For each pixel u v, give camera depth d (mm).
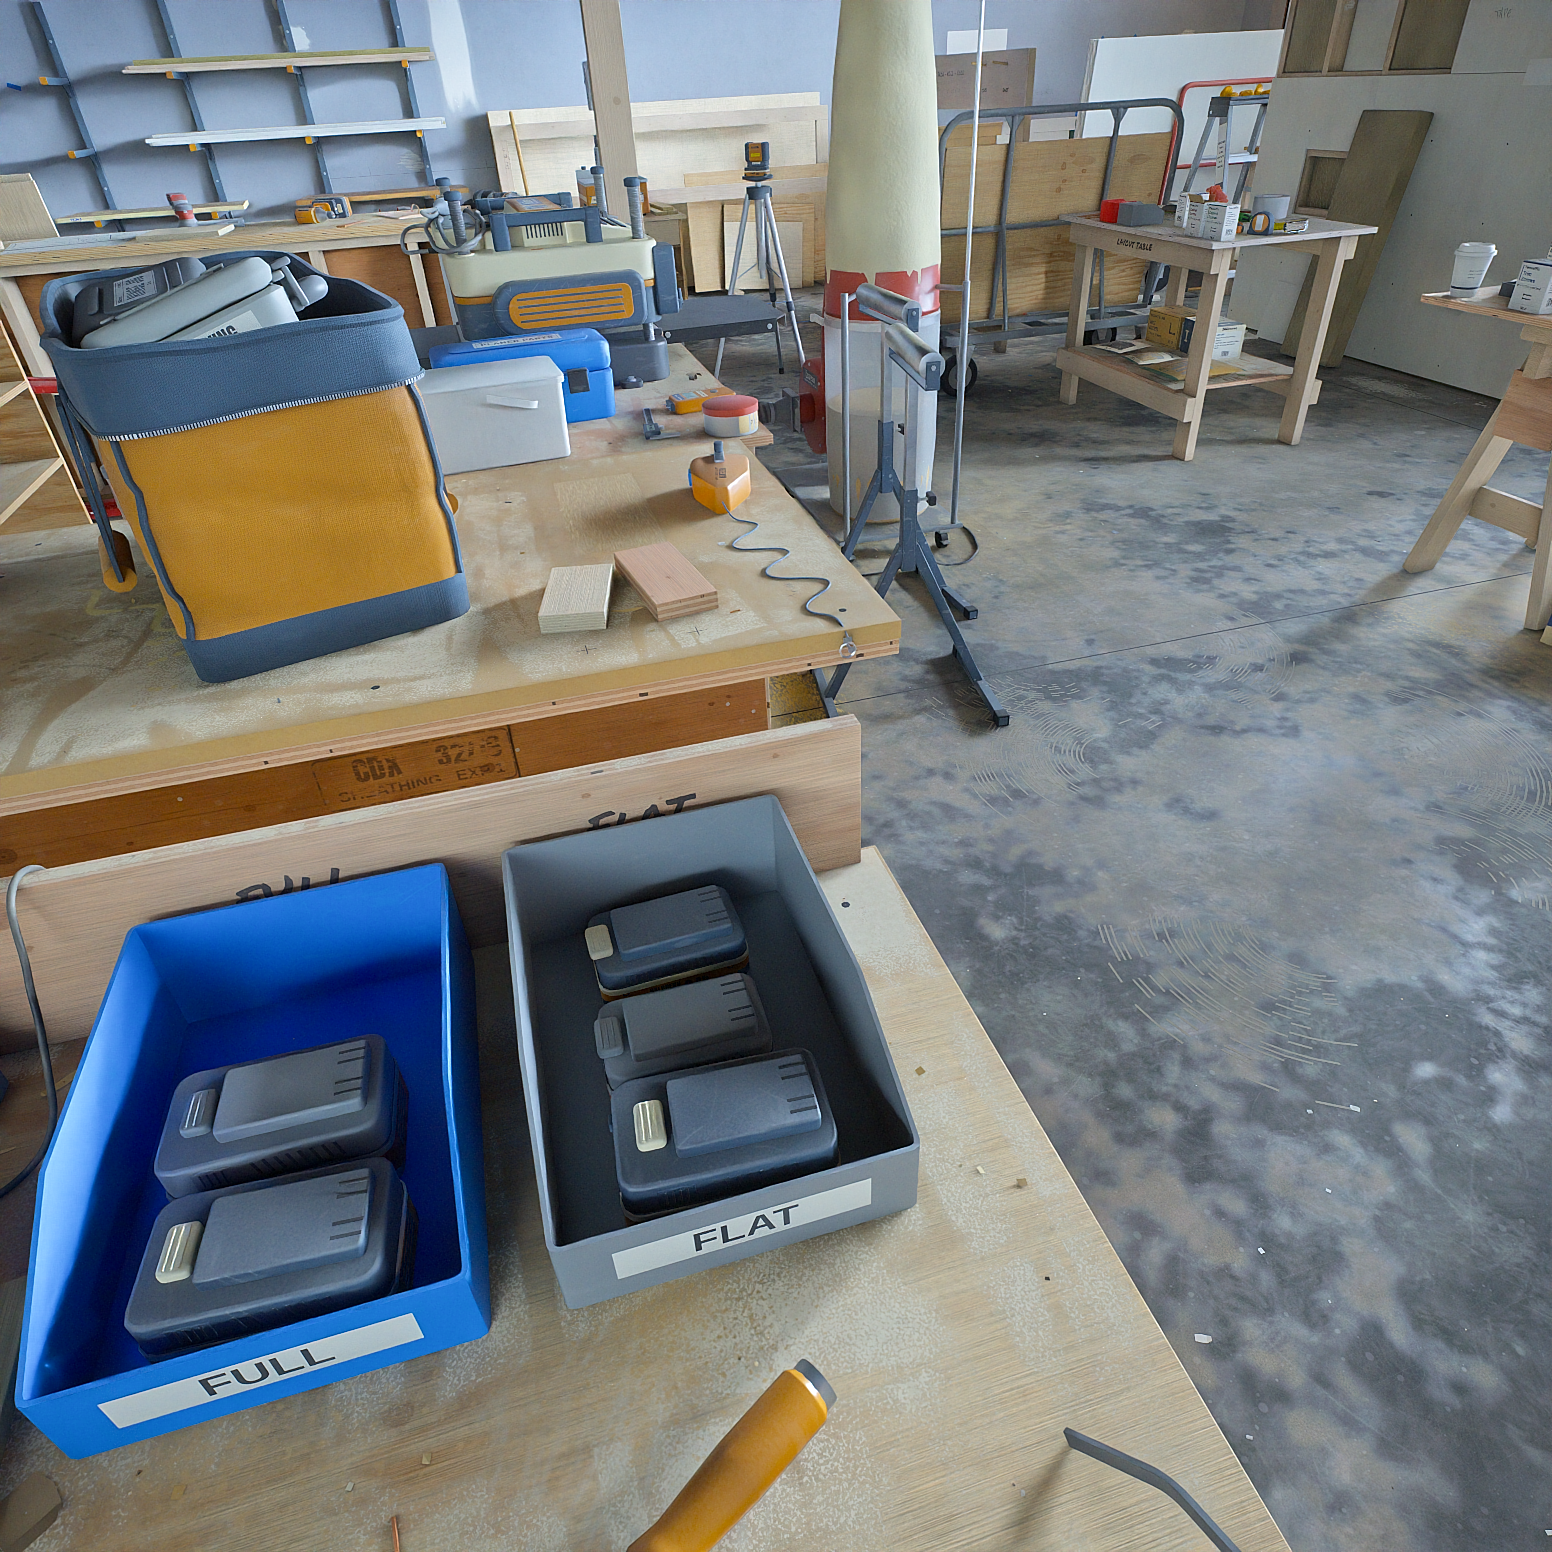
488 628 927
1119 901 1961
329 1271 515
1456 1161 1473
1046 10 7743
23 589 1054
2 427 2871
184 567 792
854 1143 629
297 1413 518
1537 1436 1179
